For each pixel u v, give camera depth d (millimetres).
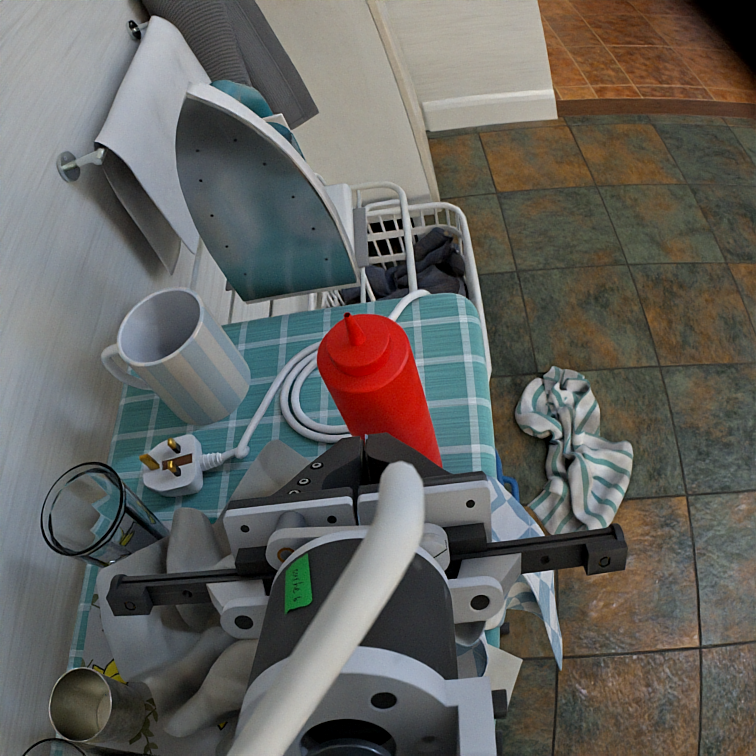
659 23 1490
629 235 1313
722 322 1105
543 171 1519
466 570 179
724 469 1012
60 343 665
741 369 1048
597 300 1306
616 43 1560
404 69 1278
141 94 701
